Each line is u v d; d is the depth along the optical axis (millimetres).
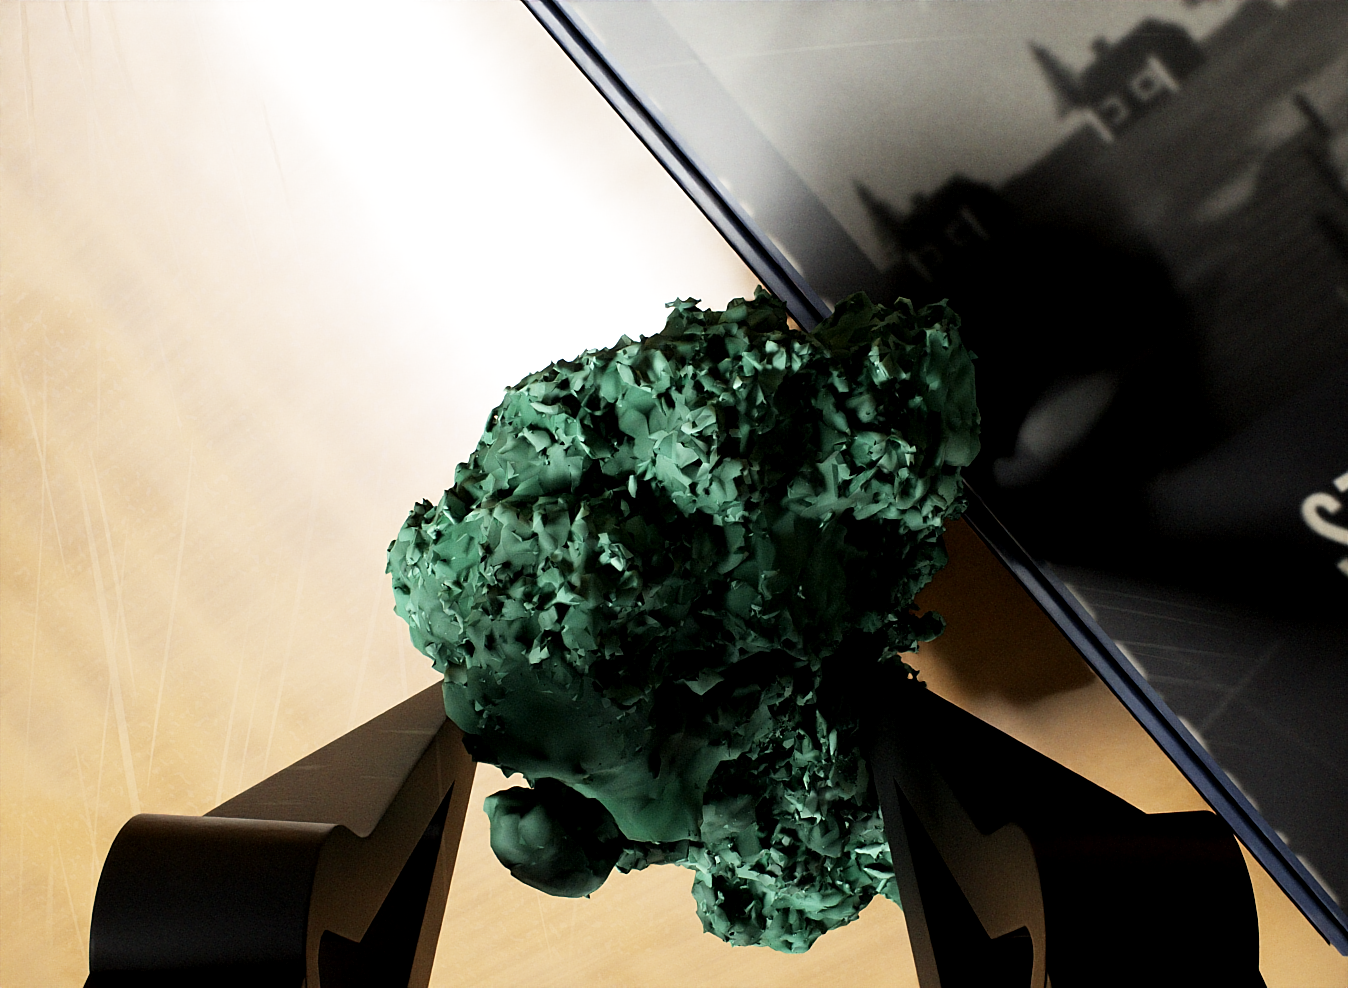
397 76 267
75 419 309
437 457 291
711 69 238
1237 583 245
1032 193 232
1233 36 218
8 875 358
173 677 325
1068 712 276
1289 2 215
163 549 314
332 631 311
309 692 317
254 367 294
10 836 353
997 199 234
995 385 244
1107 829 165
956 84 230
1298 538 240
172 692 327
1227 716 253
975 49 227
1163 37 220
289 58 271
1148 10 220
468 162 269
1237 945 159
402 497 296
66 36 280
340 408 292
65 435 311
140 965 158
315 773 194
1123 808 185
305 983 159
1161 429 240
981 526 254
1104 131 227
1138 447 241
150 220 289
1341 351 229
